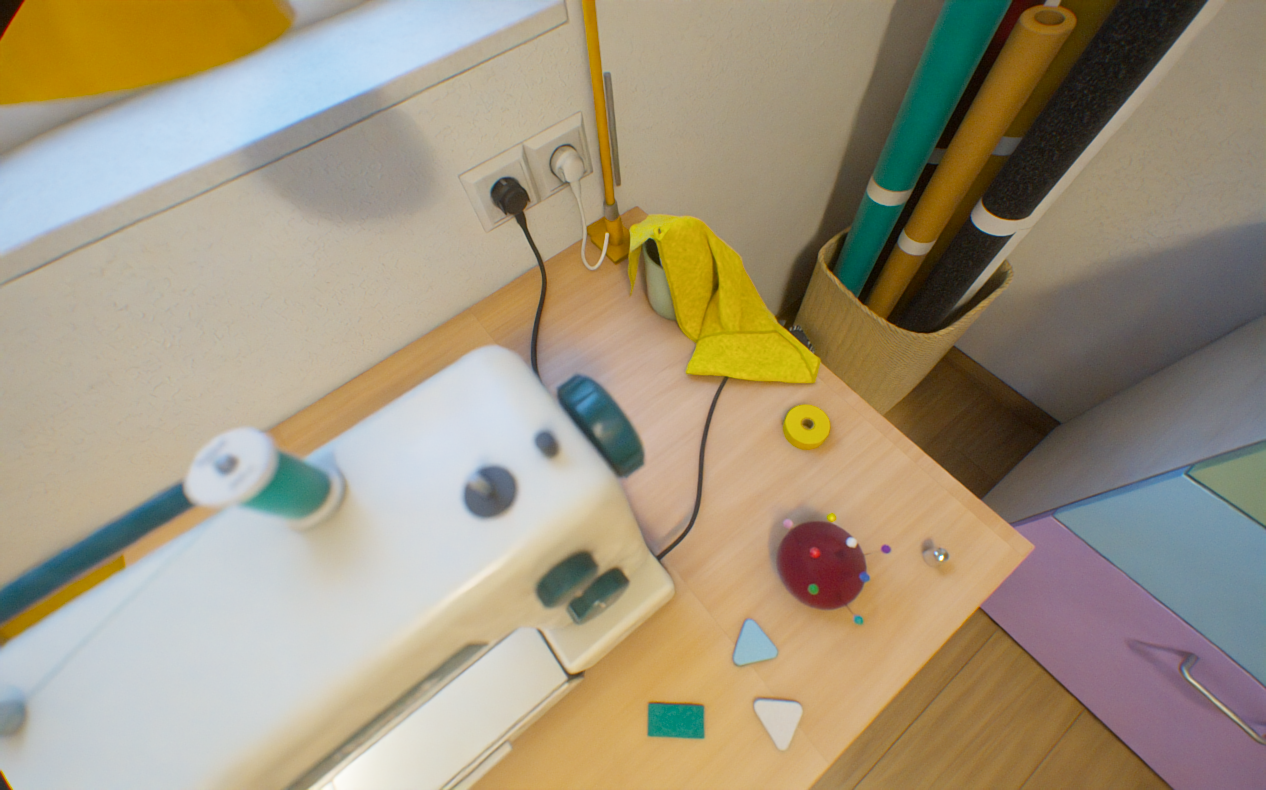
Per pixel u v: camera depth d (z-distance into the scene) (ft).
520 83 1.610
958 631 3.594
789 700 1.399
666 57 1.892
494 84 1.561
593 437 0.839
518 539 0.672
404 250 1.770
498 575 0.663
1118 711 2.921
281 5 0.670
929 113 2.360
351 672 0.614
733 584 1.549
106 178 1.250
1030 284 3.538
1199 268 2.763
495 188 1.779
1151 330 3.122
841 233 3.436
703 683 1.432
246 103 1.364
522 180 1.837
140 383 1.536
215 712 0.600
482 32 1.456
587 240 2.252
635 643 1.491
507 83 1.584
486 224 1.887
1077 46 2.111
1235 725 2.287
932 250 3.208
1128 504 2.025
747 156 2.656
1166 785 3.151
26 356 1.318
